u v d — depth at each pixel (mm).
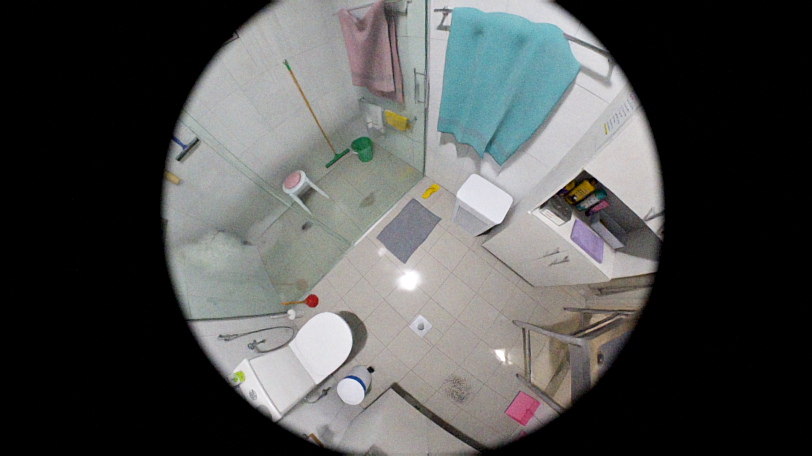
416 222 1607
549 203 636
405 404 722
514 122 673
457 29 482
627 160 264
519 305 1192
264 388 426
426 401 882
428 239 1530
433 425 638
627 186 296
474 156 1143
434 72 829
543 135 666
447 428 749
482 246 1467
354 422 626
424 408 839
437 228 1575
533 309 1158
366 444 369
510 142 746
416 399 894
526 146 785
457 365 1015
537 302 1181
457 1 432
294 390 540
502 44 431
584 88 389
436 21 562
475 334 1123
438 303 1266
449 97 803
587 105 420
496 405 807
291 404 456
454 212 1390
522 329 1093
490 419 750
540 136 682
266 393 410
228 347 514
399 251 1483
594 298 1014
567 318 1064
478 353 1046
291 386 549
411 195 1760
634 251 446
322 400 702
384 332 1171
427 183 1823
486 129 801
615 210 550
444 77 719
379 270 1417
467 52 554
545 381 836
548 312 1123
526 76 465
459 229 1558
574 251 627
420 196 1749
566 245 650
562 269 773
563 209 618
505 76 534
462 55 575
